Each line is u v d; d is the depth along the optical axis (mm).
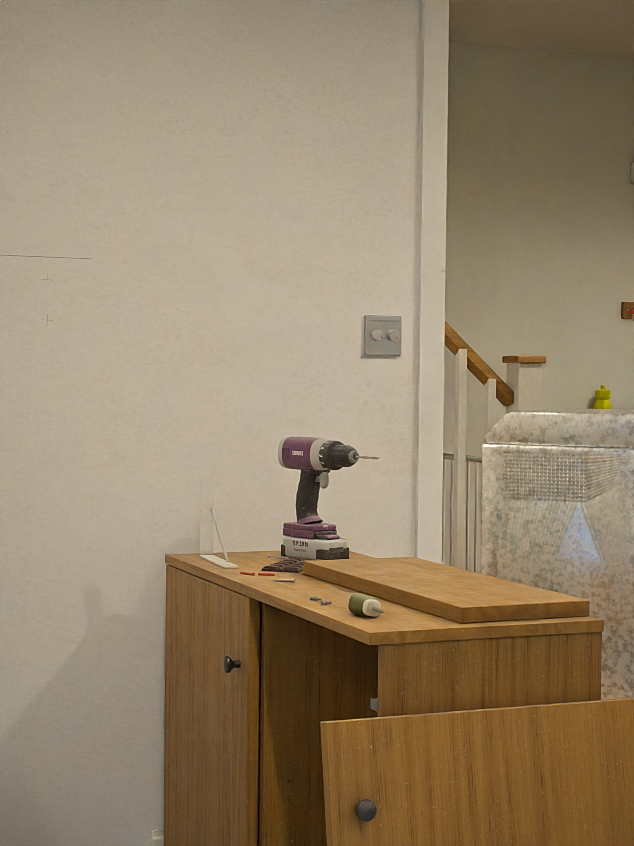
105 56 3092
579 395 6362
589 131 6344
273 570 2822
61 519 3085
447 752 2170
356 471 3323
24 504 3057
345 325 3304
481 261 6174
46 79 3049
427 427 3368
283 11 3231
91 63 3082
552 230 6292
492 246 6191
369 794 2117
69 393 3084
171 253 3155
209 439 3197
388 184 3332
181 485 3177
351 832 2099
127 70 3110
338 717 2676
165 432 3161
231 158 3197
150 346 3144
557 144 6289
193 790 2907
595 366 6387
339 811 2098
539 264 6274
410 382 3365
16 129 3030
